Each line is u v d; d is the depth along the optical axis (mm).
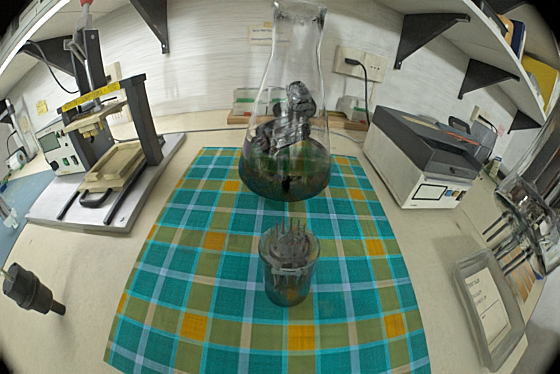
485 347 73
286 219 209
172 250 167
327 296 145
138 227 186
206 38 357
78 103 144
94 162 241
